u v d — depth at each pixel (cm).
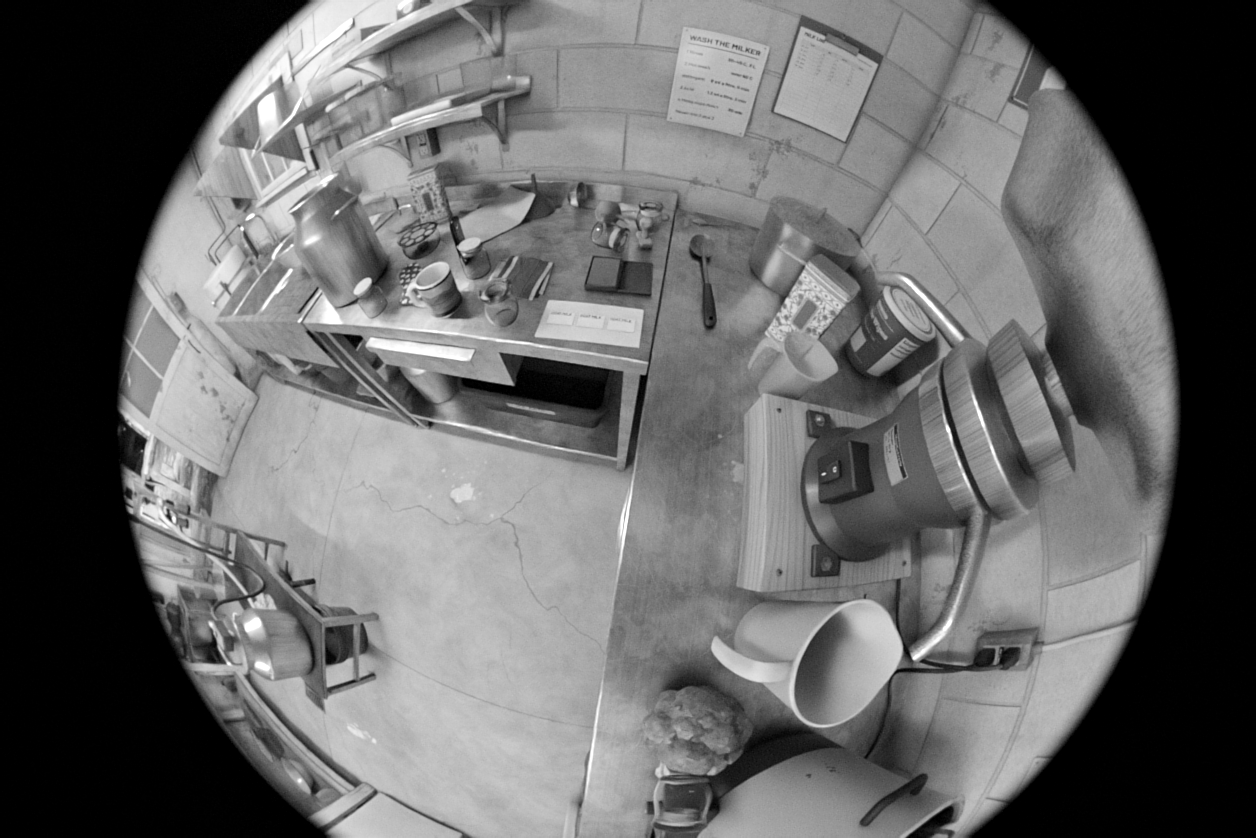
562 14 27.2
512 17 25.1
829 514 33.7
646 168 71.4
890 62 22.5
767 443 40.4
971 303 36.5
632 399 74.6
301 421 116.5
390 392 98.4
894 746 21.0
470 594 102.4
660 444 47.1
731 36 31.8
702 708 22.9
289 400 119.7
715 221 80.3
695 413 50.2
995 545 25.2
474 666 87.2
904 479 22.6
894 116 36.3
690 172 70.9
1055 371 8.5
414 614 91.6
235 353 83.3
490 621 98.7
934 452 18.4
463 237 57.9
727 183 72.1
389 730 53.8
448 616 95.5
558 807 53.1
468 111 36.3
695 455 46.9
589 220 74.7
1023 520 20.7
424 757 51.8
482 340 54.2
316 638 44.3
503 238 68.2
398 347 55.7
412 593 96.0
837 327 65.9
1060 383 8.0
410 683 73.8
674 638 34.5
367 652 73.9
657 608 36.3
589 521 124.9
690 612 36.4
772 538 34.6
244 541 44.7
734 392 53.0
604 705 28.8
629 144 64.7
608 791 20.6
